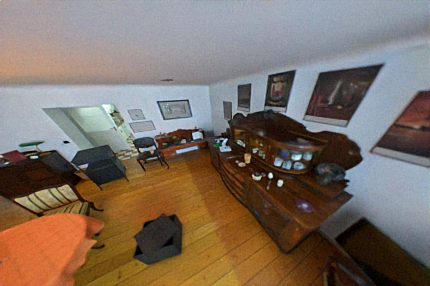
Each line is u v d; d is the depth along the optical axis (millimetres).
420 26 486
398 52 649
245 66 1107
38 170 2061
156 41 529
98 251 1390
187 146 2849
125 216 1786
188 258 1301
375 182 899
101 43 528
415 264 585
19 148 2111
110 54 664
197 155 3494
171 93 2749
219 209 1838
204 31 460
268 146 1252
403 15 406
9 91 1785
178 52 675
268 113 1531
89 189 2346
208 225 1619
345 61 830
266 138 1204
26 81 1463
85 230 1054
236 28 448
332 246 1353
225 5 329
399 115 702
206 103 3239
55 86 1933
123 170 2584
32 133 2092
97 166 2273
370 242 756
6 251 921
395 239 905
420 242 801
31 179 2076
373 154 860
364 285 797
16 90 1807
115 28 418
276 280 1126
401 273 637
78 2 300
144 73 1244
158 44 560
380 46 666
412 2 345
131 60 786
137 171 2854
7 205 2055
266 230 1397
